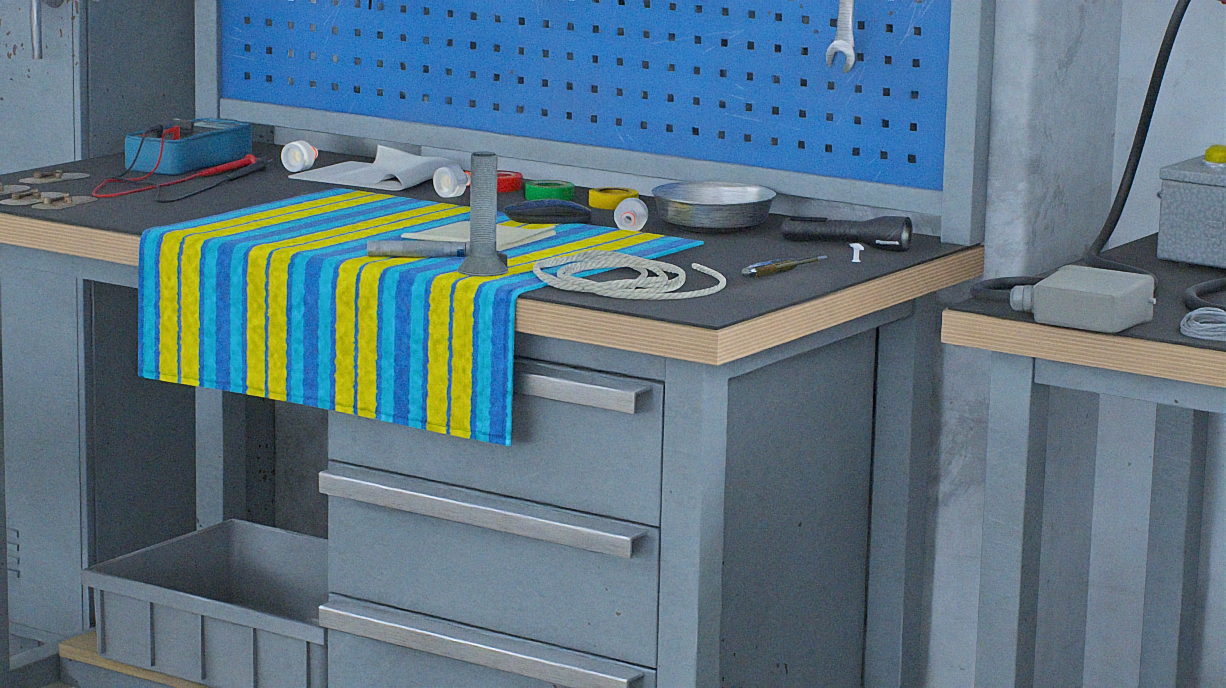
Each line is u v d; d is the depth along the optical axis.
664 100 3.866
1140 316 3.247
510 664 3.441
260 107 4.226
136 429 4.416
